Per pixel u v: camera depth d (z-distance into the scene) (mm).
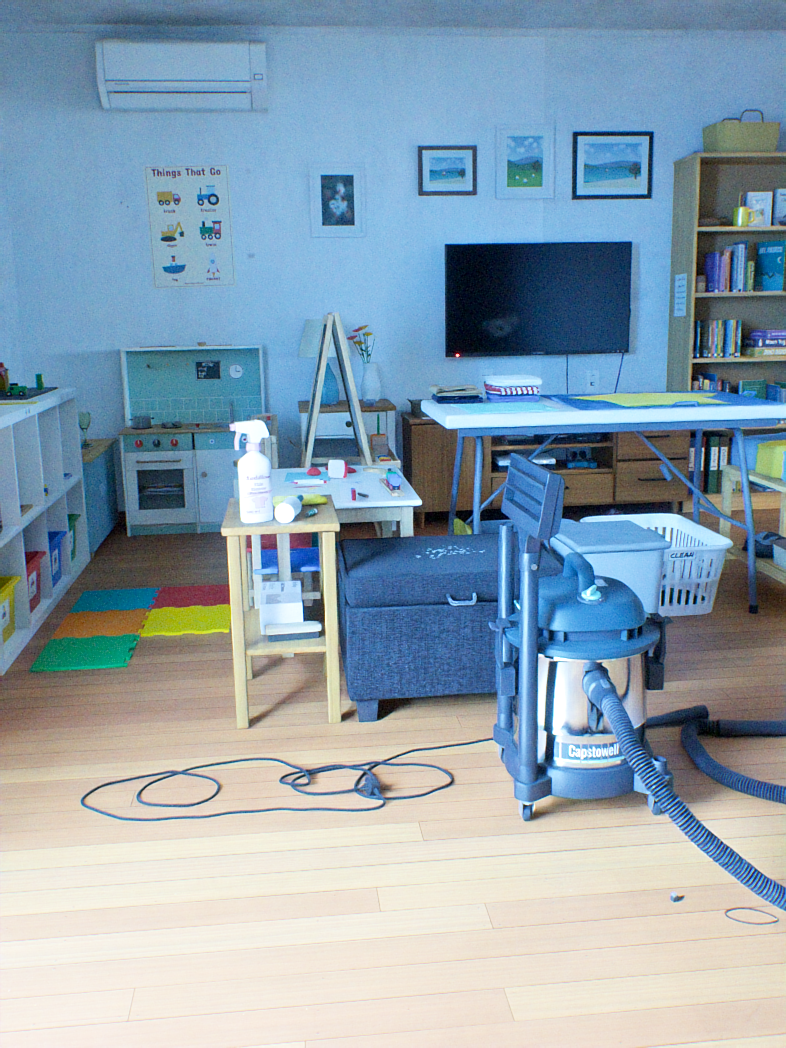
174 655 3270
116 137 4942
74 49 4843
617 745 2149
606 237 5295
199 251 5090
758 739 2561
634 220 5293
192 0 4467
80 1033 1562
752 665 3080
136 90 4746
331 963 1718
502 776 2387
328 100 5012
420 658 2665
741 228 5062
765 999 1608
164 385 5178
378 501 3136
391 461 3948
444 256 5111
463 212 5191
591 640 2116
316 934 1798
